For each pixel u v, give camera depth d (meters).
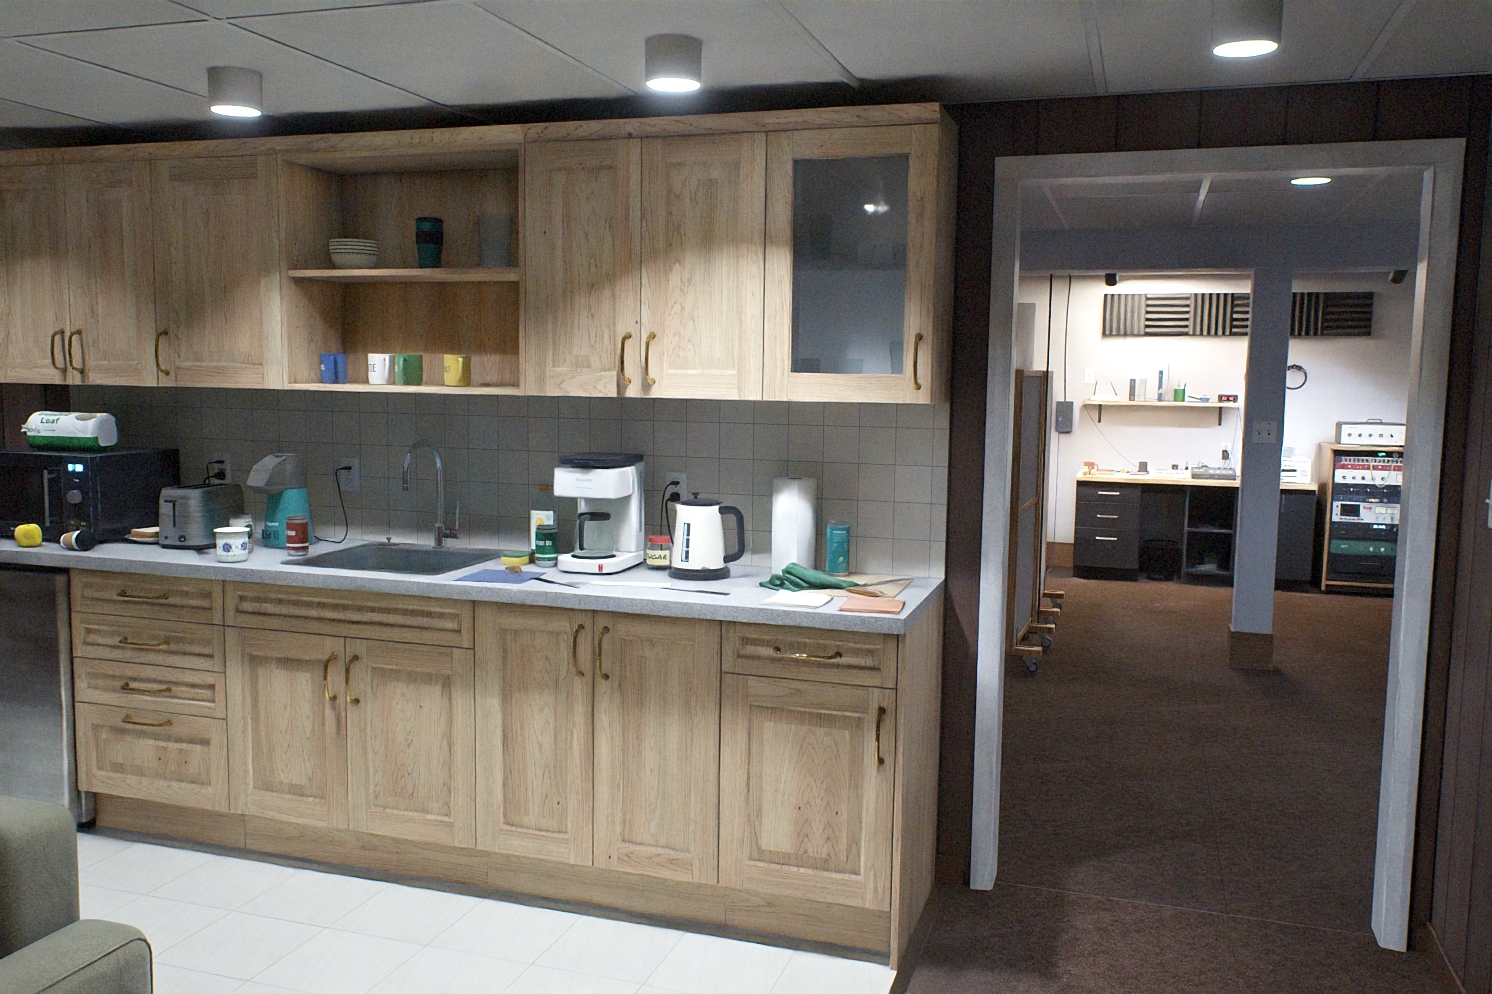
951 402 3.512
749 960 3.153
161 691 3.728
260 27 2.768
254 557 3.766
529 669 3.358
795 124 3.245
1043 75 3.107
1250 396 6.249
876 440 3.582
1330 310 8.836
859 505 3.616
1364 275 8.798
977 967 3.134
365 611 3.507
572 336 3.509
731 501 3.740
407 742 3.503
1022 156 3.371
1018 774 4.638
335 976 3.044
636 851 3.307
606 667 3.283
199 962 3.107
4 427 4.620
